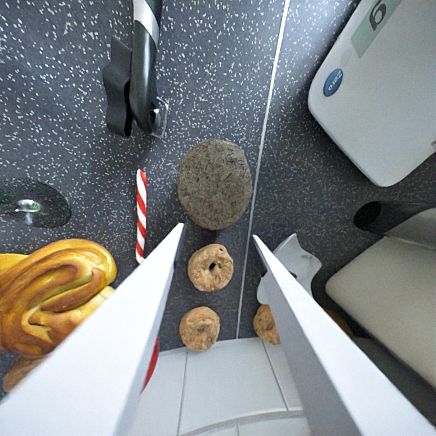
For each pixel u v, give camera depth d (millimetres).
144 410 242
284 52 174
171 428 229
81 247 195
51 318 184
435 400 311
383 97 187
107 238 209
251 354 305
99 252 199
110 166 182
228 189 156
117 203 196
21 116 163
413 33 174
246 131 191
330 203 246
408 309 219
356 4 175
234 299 287
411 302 220
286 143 204
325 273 297
